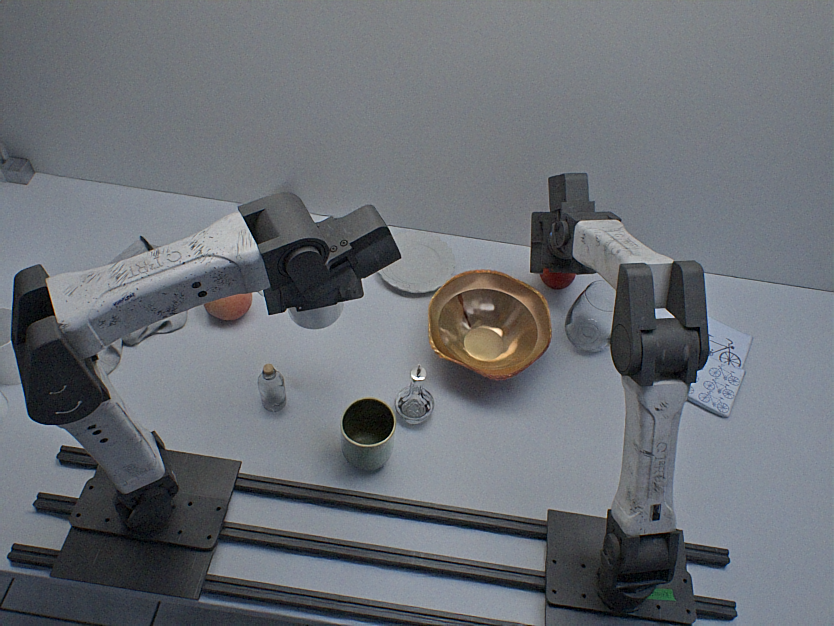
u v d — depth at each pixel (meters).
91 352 0.630
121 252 1.209
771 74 1.025
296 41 1.084
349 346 1.196
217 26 1.081
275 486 1.017
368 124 1.190
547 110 1.123
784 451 1.139
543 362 1.207
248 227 0.679
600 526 1.011
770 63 1.012
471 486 1.061
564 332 1.250
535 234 1.179
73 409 0.657
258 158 1.282
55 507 0.973
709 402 1.165
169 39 1.110
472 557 0.997
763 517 1.067
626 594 0.889
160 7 1.068
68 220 1.318
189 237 0.653
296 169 1.291
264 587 0.931
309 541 0.975
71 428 0.705
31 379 0.602
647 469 0.820
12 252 1.262
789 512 1.075
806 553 1.038
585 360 1.217
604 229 0.921
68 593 1.610
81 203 1.346
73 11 1.093
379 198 1.322
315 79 1.133
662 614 0.934
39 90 1.224
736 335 1.262
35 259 1.256
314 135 1.224
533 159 1.203
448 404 1.143
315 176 1.299
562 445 1.114
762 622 0.973
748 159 1.146
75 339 0.609
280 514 1.012
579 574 0.957
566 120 1.133
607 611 0.931
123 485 0.823
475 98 1.123
